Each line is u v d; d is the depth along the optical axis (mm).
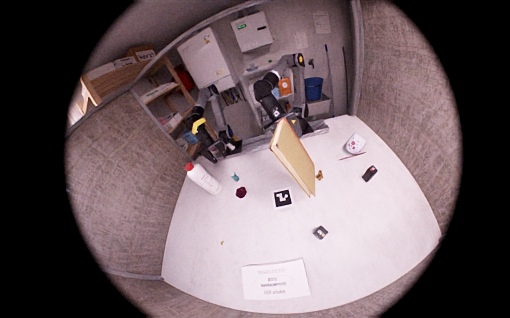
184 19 553
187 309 143
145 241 345
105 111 266
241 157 764
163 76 1030
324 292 198
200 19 695
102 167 247
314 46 1049
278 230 404
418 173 262
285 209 456
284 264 269
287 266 262
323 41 986
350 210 358
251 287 234
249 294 217
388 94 355
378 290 118
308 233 362
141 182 452
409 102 251
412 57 143
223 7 638
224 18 790
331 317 104
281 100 1631
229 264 347
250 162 707
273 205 484
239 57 1166
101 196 212
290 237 372
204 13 615
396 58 219
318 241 330
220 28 875
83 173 143
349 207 367
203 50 852
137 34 331
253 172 647
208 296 249
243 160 738
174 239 468
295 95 559
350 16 652
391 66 266
